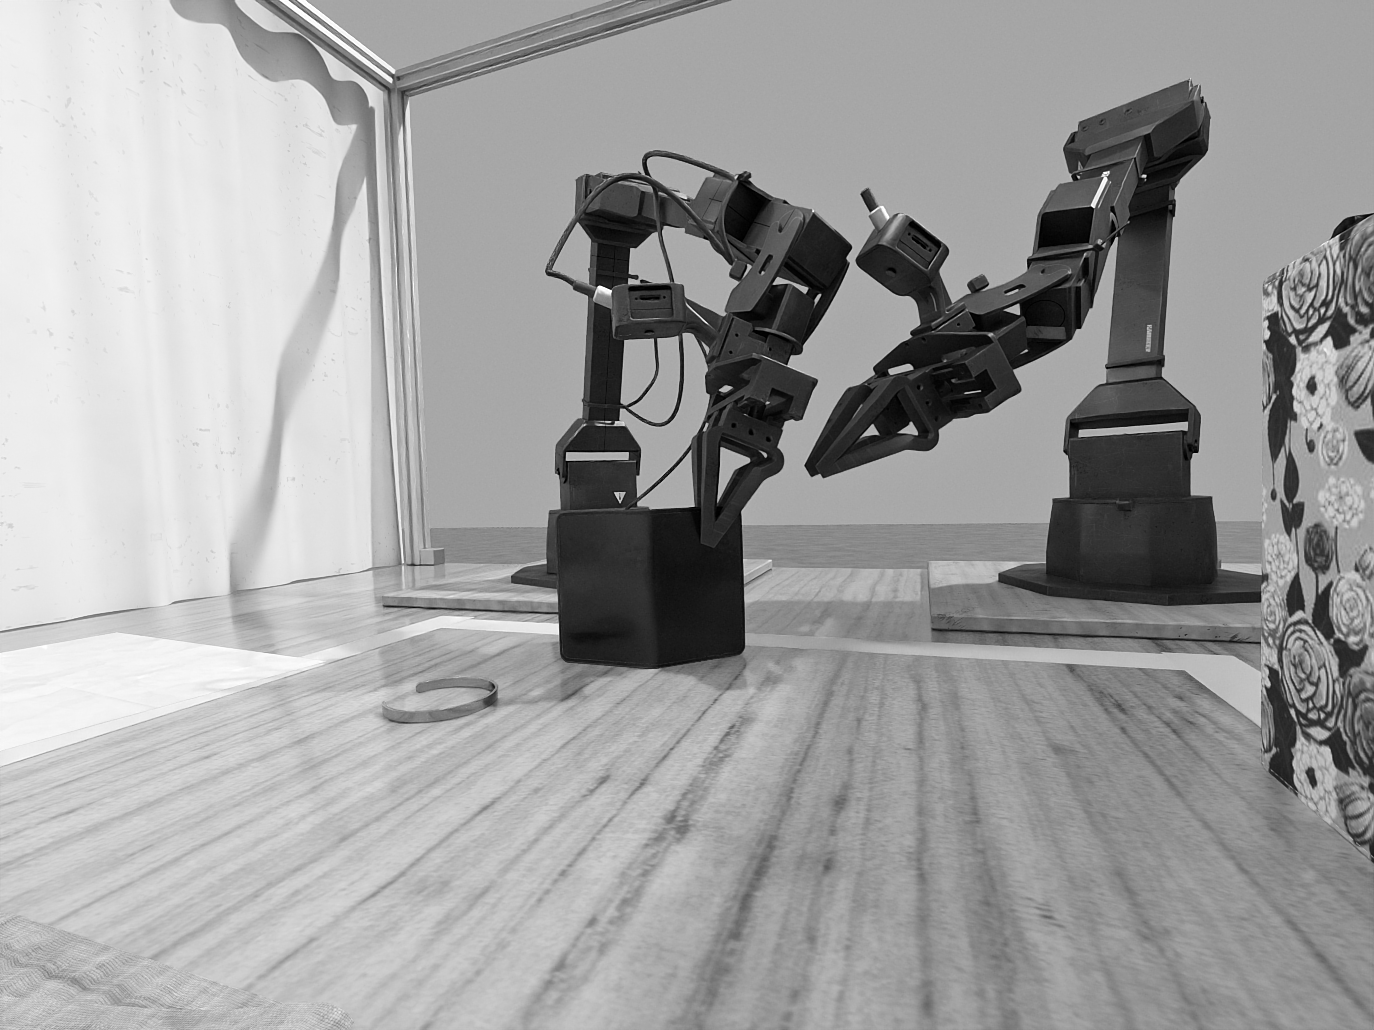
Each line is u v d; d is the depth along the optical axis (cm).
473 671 43.6
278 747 31.4
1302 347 22.6
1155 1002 14.6
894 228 42.7
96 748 32.0
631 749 29.7
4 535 63.8
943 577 69.4
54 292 69.2
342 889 19.8
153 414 76.5
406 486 110.4
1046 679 37.9
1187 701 33.5
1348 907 17.5
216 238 84.2
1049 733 30.0
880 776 26.2
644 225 71.4
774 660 43.9
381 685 41.1
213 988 15.8
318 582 92.1
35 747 32.3
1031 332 48.2
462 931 17.8
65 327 70.0
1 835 23.8
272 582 89.9
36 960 17.0
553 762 28.6
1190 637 45.2
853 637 49.6
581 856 21.2
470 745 30.8
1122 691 35.4
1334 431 20.9
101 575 72.2
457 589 72.3
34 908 19.4
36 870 21.4
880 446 43.2
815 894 18.9
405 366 109.2
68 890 20.2
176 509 79.4
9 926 18.4
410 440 109.6
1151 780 25.1
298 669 45.4
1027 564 70.8
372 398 108.6
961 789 24.9
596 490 78.2
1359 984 14.9
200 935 17.9
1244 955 15.9
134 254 74.7
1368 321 19.2
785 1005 14.9
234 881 20.4
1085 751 27.9
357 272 106.3
